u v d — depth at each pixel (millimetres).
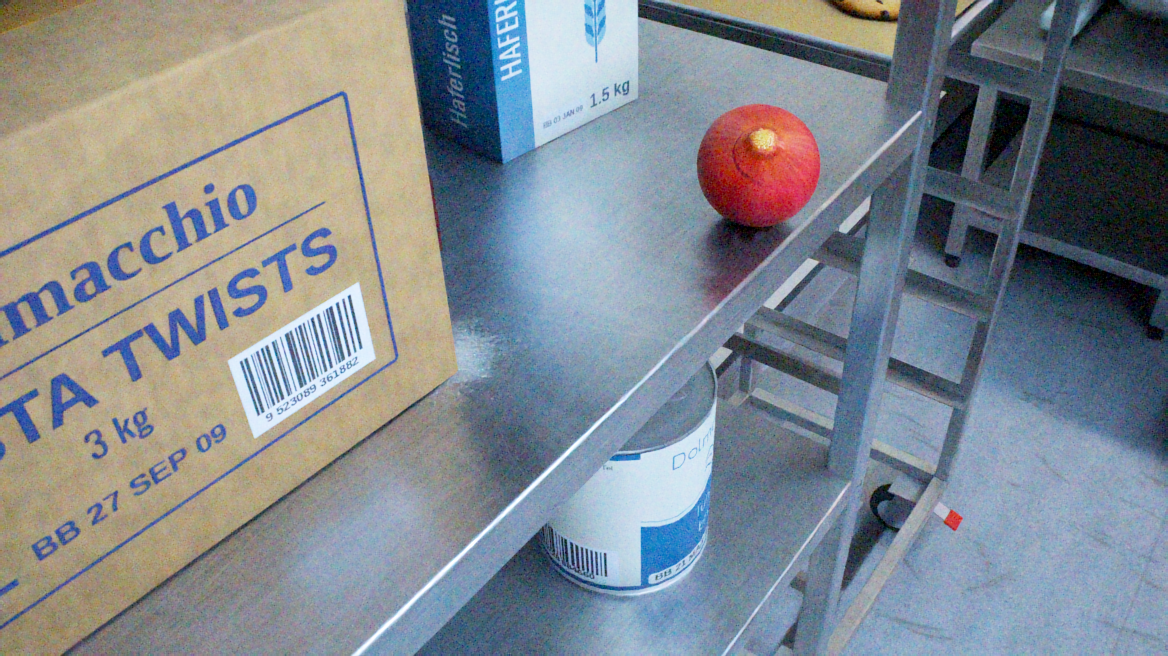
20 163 292
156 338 355
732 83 748
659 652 820
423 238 443
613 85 705
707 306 540
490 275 566
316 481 448
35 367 322
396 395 472
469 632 838
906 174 746
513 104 643
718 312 540
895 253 791
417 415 480
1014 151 2440
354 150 392
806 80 750
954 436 1575
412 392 480
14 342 313
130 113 313
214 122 339
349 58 372
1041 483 1817
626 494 783
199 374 377
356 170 397
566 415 478
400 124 405
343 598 399
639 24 838
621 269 568
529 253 582
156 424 370
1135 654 1533
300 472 442
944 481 1635
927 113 715
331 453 453
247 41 336
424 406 485
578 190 634
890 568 1504
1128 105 2513
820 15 938
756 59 780
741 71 764
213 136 340
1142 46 1971
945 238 2433
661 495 793
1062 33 1147
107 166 314
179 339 363
